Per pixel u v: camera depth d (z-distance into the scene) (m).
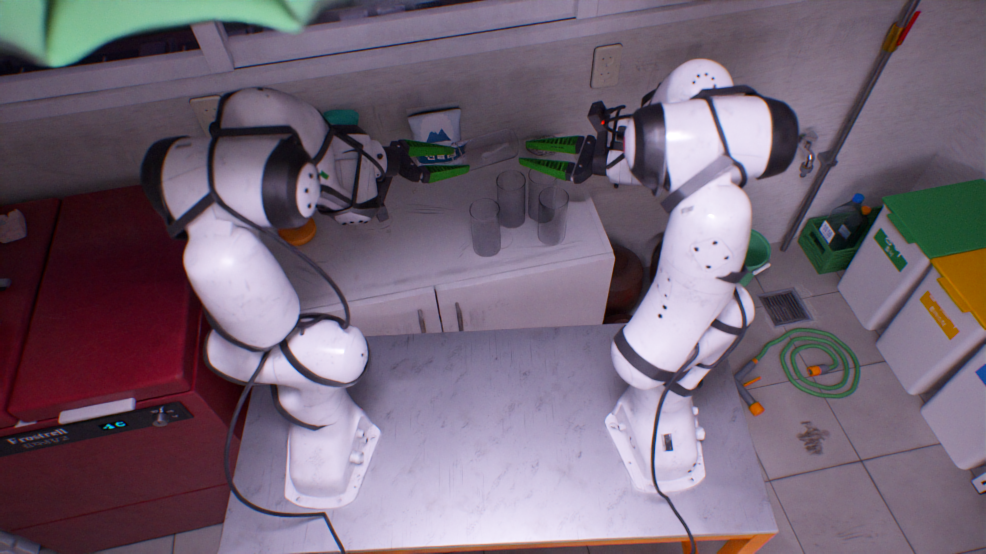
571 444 1.282
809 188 2.306
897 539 1.875
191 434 1.475
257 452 1.296
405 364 1.403
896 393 2.143
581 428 1.301
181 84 1.493
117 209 1.559
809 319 2.324
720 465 1.247
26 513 1.614
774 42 1.755
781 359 2.216
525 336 1.434
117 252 1.479
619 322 2.118
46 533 1.731
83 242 1.500
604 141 1.303
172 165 0.780
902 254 2.025
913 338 2.055
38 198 1.667
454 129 1.657
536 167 1.387
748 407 2.130
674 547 1.880
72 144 1.563
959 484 1.962
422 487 1.241
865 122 2.089
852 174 2.293
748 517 1.189
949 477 1.975
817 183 2.212
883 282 2.139
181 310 1.376
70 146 1.567
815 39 1.776
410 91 1.637
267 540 1.194
